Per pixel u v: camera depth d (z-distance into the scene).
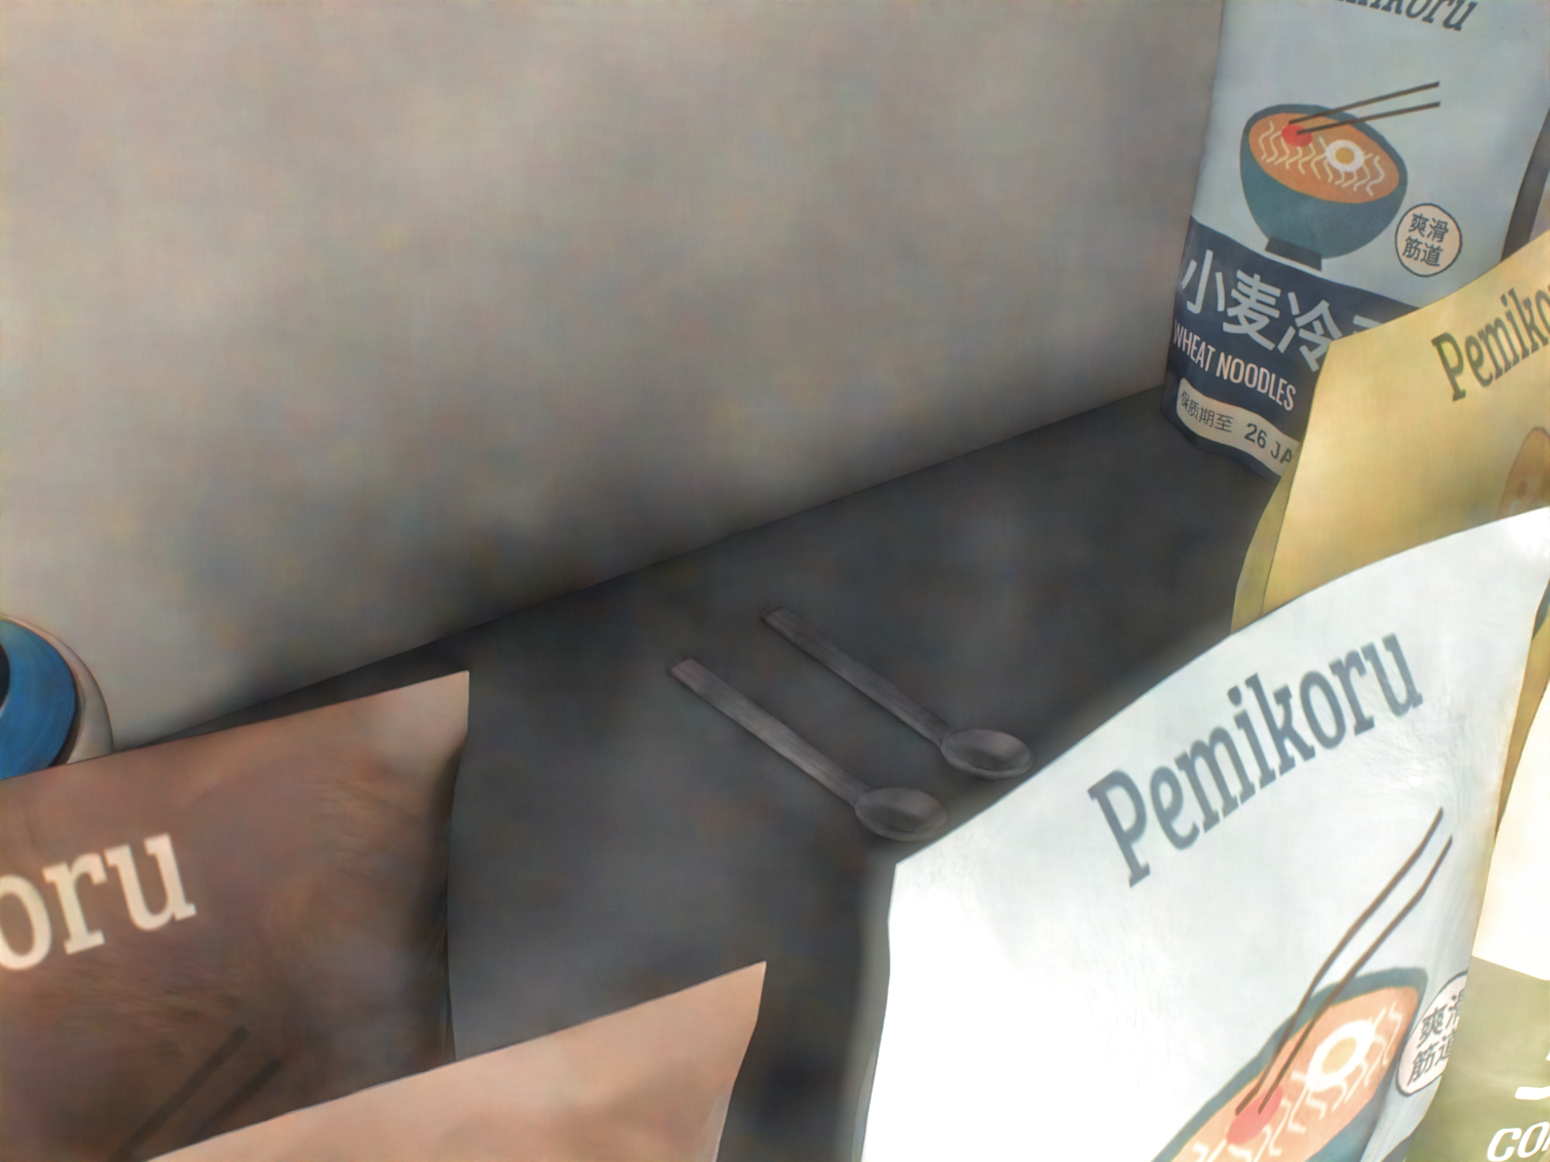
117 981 0.242
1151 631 0.689
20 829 0.237
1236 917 0.274
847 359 0.752
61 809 0.238
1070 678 0.660
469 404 0.642
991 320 0.798
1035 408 0.848
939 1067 0.251
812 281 0.719
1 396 0.534
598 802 0.589
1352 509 0.395
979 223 0.764
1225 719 0.277
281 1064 0.257
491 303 0.627
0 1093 0.236
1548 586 0.458
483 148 0.597
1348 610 0.293
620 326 0.668
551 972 0.522
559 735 0.619
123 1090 0.244
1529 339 0.424
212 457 0.587
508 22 0.581
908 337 0.770
